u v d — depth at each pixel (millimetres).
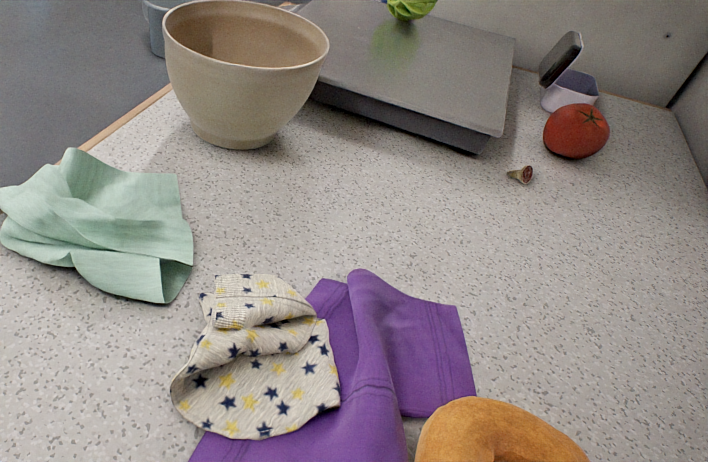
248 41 567
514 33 795
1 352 324
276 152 534
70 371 320
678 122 725
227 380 320
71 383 314
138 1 3281
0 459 276
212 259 407
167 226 406
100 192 449
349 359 347
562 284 435
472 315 396
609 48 754
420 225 472
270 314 338
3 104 2185
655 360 385
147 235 402
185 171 490
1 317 343
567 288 432
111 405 307
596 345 389
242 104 457
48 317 348
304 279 403
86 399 308
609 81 777
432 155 568
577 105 577
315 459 293
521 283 430
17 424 292
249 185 486
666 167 612
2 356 322
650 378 371
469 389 342
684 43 714
